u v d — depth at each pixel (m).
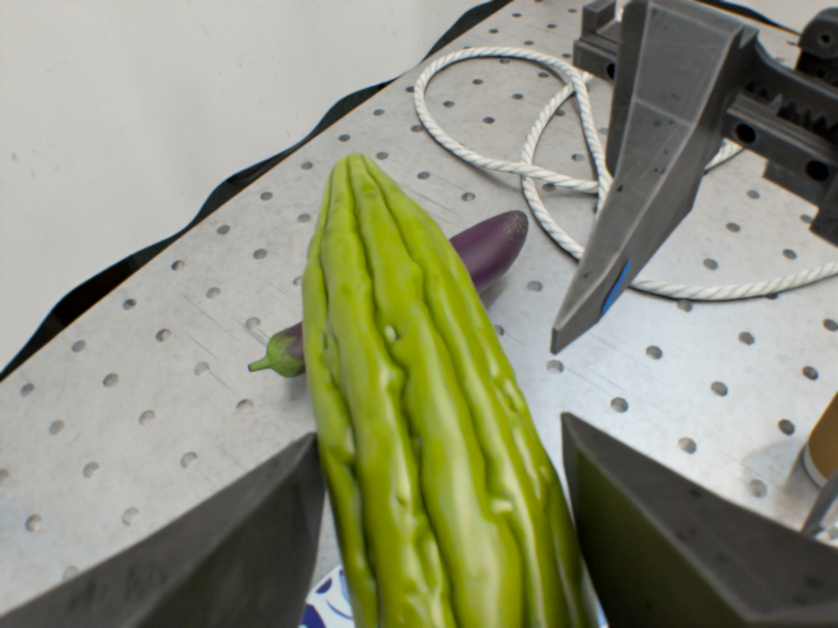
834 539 0.333
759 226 0.486
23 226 0.433
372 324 0.096
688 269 0.463
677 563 0.055
